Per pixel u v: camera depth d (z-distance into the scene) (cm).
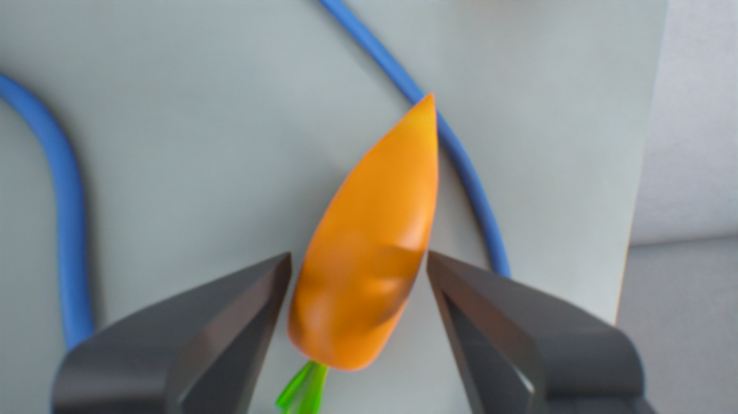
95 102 14.8
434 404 15.9
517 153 19.8
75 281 12.7
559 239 19.4
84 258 13.2
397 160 13.4
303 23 18.0
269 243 15.4
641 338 84.2
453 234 17.8
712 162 59.2
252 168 15.9
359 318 12.0
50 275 13.2
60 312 13.0
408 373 15.8
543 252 18.9
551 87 21.5
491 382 10.3
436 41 19.9
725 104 48.8
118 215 14.1
